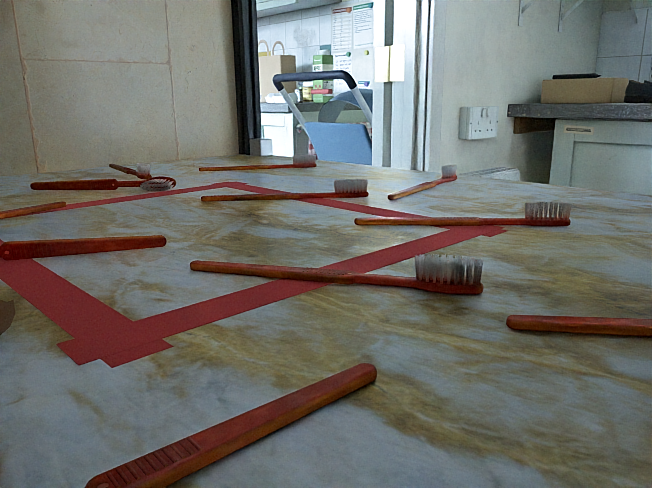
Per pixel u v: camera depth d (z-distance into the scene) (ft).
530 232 1.261
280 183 2.018
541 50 5.661
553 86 5.355
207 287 0.917
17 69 2.250
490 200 1.649
